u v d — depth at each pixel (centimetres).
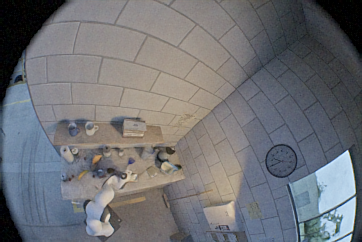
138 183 122.3
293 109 66.6
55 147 65.7
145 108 91.1
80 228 88.6
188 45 51.1
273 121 81.7
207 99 109.7
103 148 101.6
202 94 100.2
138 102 81.5
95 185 88.2
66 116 51.9
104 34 24.9
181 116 122.4
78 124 64.2
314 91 48.1
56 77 24.6
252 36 47.6
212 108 128.3
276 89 75.2
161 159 155.1
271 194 82.5
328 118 42.2
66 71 27.4
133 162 130.2
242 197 104.7
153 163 148.9
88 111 62.8
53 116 42.2
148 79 65.9
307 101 55.5
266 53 63.5
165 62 58.4
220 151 125.2
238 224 97.5
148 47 44.5
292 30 32.4
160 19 30.3
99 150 107.8
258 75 85.3
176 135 161.5
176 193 192.4
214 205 124.8
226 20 36.1
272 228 75.3
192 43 50.3
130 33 32.0
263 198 87.9
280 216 72.1
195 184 156.0
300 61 49.3
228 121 116.3
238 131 108.4
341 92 25.4
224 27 41.3
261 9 23.3
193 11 29.3
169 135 153.7
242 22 36.8
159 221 185.4
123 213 153.9
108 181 76.7
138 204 180.0
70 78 33.0
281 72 67.5
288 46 52.0
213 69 75.3
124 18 22.3
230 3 23.6
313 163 55.1
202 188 146.4
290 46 50.5
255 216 91.3
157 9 24.0
